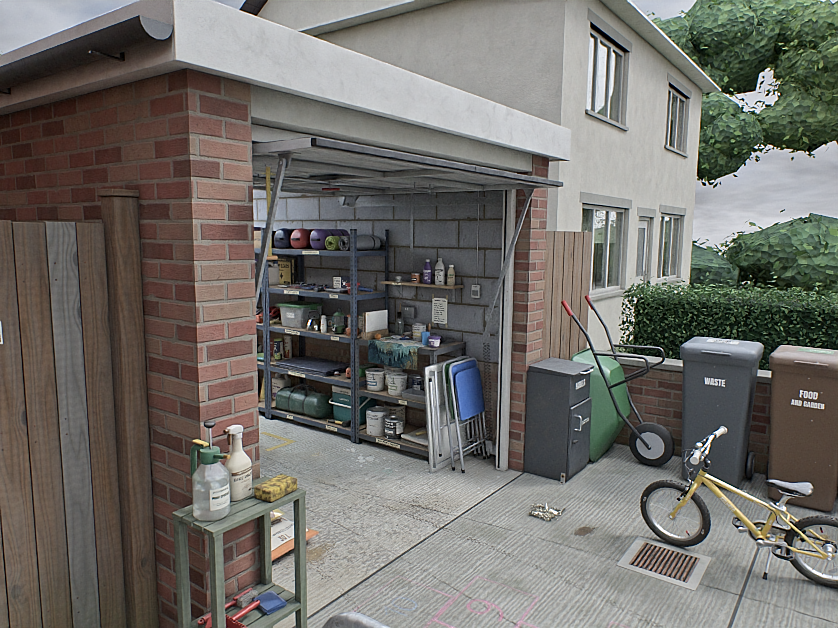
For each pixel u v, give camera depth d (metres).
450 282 4.876
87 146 2.579
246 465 2.335
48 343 2.222
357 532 3.655
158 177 2.293
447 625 2.796
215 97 2.225
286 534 3.420
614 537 3.626
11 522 2.174
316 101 2.626
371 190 4.823
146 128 2.308
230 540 2.451
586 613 2.895
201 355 2.270
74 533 2.356
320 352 5.988
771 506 3.170
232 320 2.368
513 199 4.372
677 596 3.039
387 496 4.158
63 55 2.186
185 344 2.298
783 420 4.021
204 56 2.047
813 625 2.823
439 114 3.155
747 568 3.302
